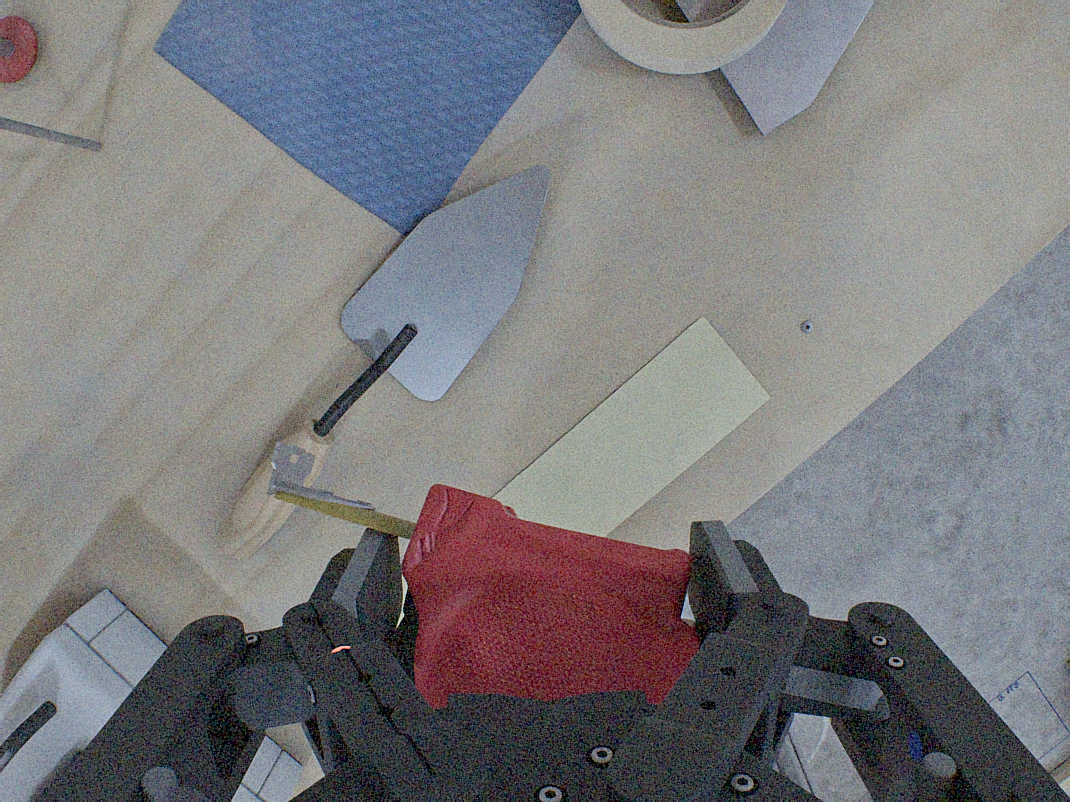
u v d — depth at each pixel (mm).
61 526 459
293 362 427
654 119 388
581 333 414
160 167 407
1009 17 362
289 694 133
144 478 448
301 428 389
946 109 376
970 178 383
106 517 456
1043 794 82
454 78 388
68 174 410
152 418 439
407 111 393
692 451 424
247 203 409
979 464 1222
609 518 435
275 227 411
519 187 373
